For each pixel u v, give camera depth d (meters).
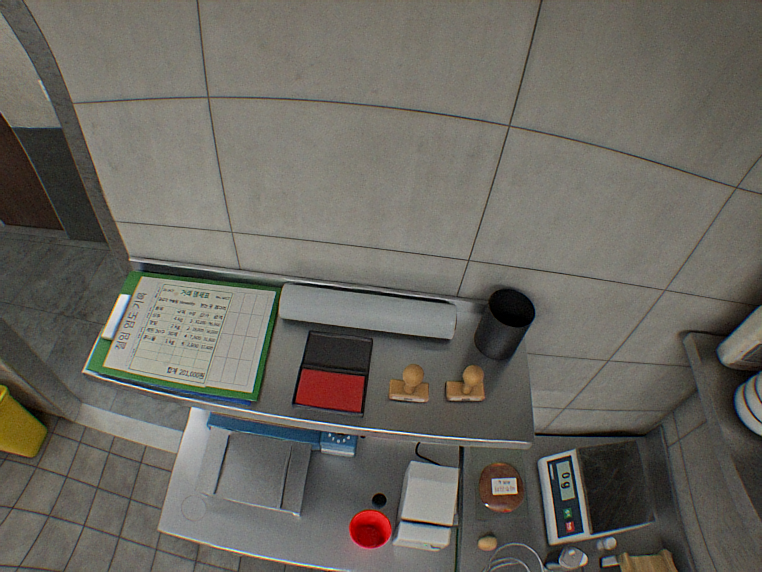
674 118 0.460
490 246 0.679
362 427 0.632
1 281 2.384
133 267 0.784
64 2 0.410
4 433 1.489
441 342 0.744
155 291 0.741
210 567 1.522
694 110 0.445
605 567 0.912
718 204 0.546
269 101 0.520
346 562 0.928
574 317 0.793
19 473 1.626
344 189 0.622
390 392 0.656
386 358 0.715
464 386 0.655
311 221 0.675
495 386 0.694
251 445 1.056
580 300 0.754
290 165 0.597
